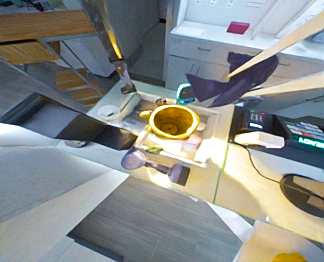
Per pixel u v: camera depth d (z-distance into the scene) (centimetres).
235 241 90.4
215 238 91.0
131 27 151.7
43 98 18.0
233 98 11.7
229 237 91.5
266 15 70.2
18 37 60.3
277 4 61.9
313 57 67.9
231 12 76.2
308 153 36.5
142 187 107.1
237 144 37.4
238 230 42.4
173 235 91.3
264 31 80.7
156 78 180.2
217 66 94.5
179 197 103.9
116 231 91.8
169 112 31.1
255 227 33.0
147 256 85.4
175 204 101.3
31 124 16.9
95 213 97.0
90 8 18.5
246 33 80.8
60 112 17.8
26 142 43.8
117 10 119.5
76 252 74.9
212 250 87.7
